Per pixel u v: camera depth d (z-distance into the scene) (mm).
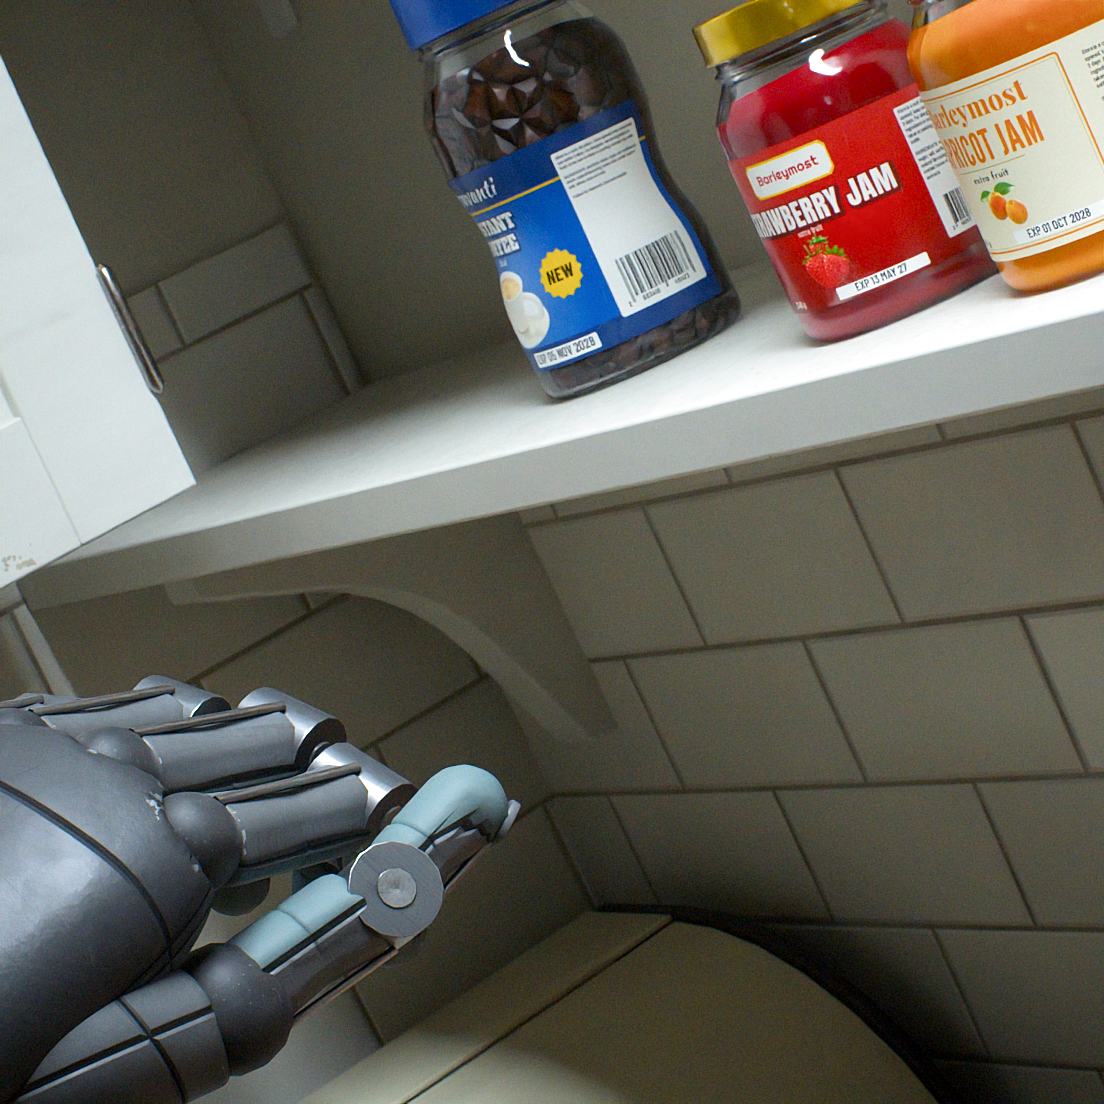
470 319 1352
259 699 570
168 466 1045
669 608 1312
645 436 837
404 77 1302
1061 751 1127
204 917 501
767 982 1287
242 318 1417
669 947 1333
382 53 1308
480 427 1007
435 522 963
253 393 1415
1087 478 1042
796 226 789
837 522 1178
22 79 1371
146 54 1413
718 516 1246
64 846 490
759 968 1296
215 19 1418
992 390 704
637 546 1310
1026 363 689
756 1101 1228
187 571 1151
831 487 1171
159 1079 486
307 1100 1321
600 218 937
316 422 1366
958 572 1129
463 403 1123
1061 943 1185
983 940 1231
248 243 1425
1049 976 1203
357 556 1326
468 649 1387
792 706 1267
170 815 503
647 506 1288
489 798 536
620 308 937
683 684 1332
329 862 590
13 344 1014
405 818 533
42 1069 473
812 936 1344
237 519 1090
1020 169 702
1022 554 1092
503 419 999
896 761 1222
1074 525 1059
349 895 517
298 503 1041
